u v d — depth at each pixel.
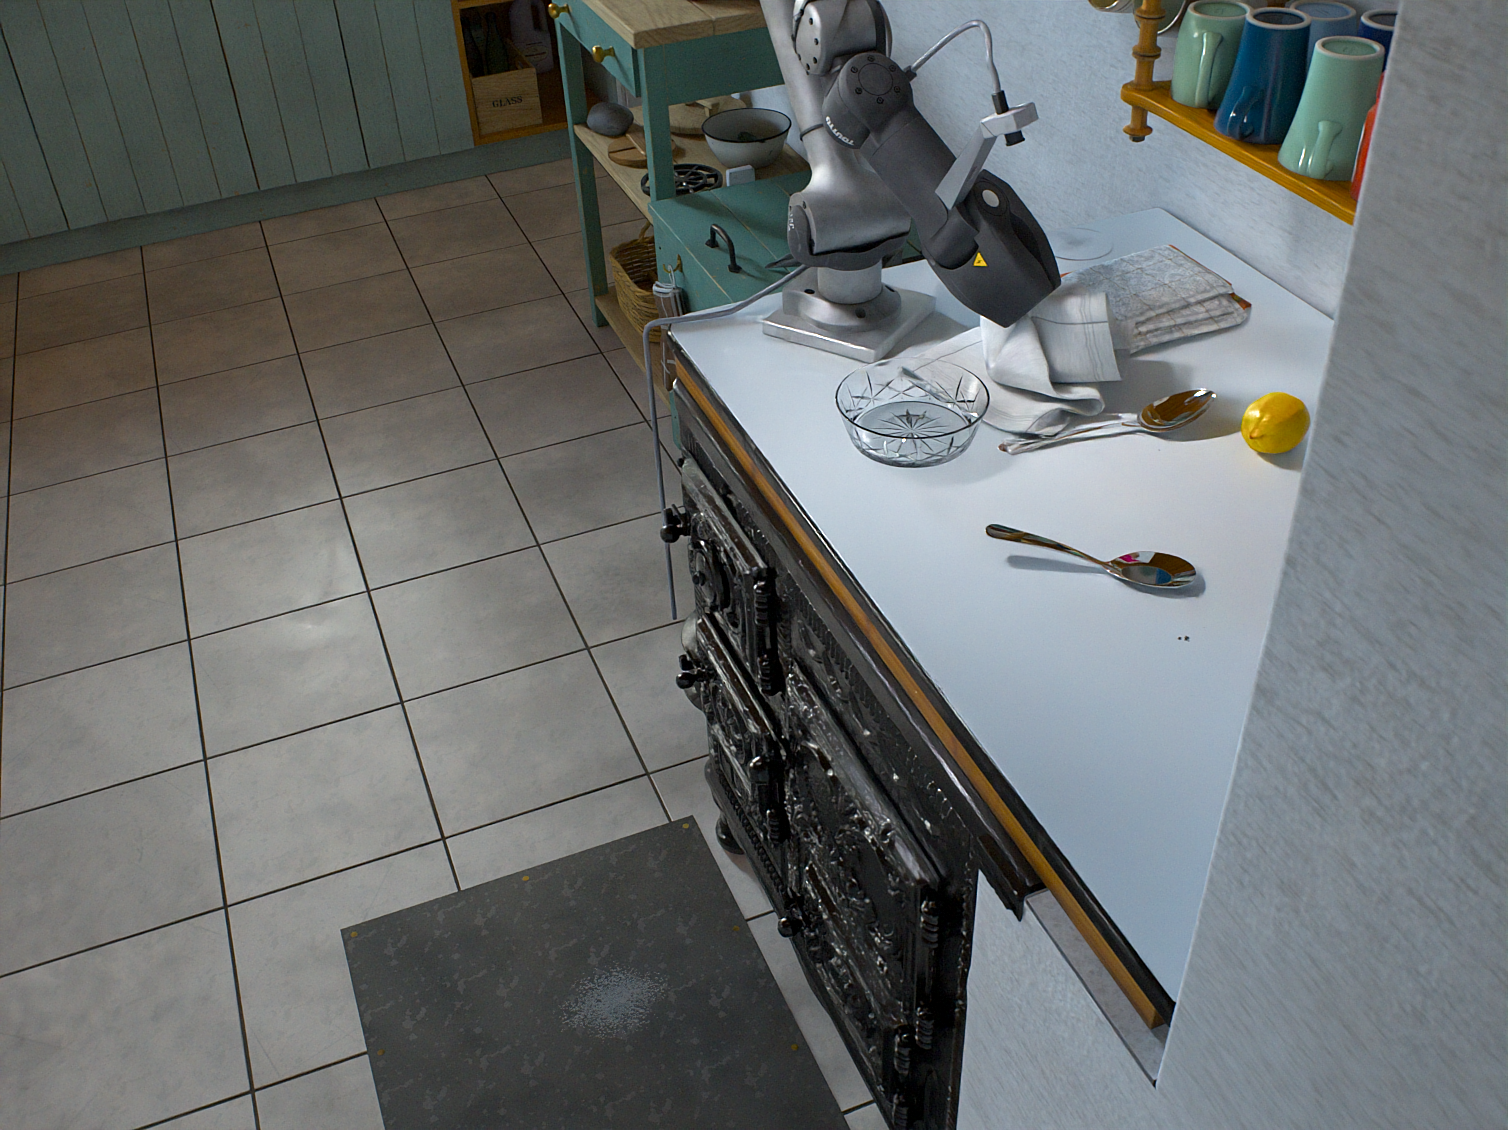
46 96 3.260
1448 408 0.491
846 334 1.444
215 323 3.241
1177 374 1.388
